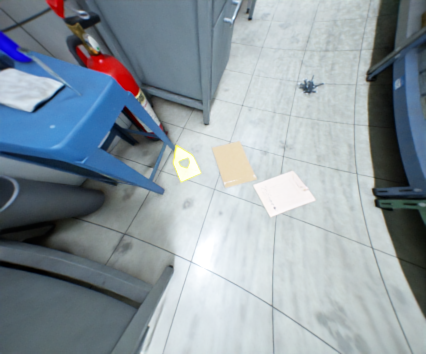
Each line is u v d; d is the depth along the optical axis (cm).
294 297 50.6
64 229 59.7
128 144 77.1
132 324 30.5
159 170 70.5
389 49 103.3
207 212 61.4
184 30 46.7
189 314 48.6
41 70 31.2
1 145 24.9
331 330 48.6
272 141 77.9
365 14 119.1
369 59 101.4
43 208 43.9
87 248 56.7
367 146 75.5
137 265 53.8
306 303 50.3
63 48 50.9
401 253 57.2
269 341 47.0
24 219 42.3
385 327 49.9
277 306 49.6
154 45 54.7
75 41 38.1
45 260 42.8
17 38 44.2
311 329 48.4
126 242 57.0
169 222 59.7
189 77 60.3
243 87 97.1
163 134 55.6
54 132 25.3
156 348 46.6
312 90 91.3
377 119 82.2
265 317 48.6
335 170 70.1
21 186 40.6
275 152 74.8
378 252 56.9
